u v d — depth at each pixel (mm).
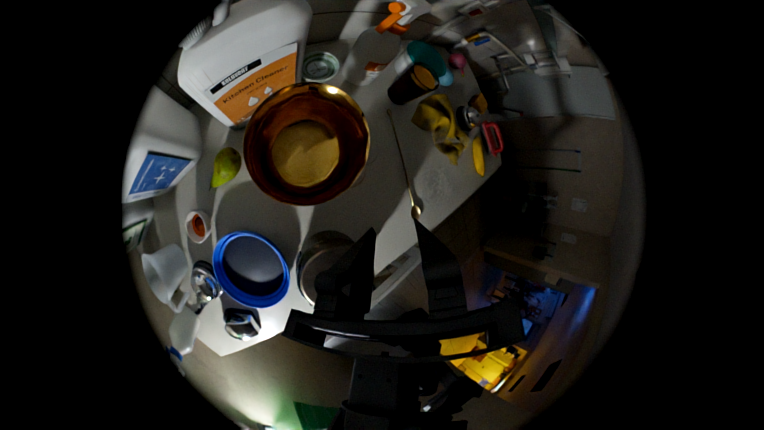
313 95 124
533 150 1579
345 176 170
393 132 368
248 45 57
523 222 1918
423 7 91
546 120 1196
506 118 1212
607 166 528
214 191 199
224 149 170
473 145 512
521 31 174
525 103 931
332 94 123
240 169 225
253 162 110
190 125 110
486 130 510
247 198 241
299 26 77
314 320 83
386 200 387
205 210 191
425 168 429
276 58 107
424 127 402
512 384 1404
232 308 224
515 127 1689
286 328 80
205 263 185
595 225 927
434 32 290
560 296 3053
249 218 247
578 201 1185
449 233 1879
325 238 274
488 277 2891
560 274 1113
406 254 559
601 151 562
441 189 470
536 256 1501
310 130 174
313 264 227
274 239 278
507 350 3028
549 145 1343
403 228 424
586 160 865
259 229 260
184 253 155
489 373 3323
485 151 577
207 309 180
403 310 496
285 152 165
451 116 385
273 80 148
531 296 3902
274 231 276
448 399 100
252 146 107
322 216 322
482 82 1208
